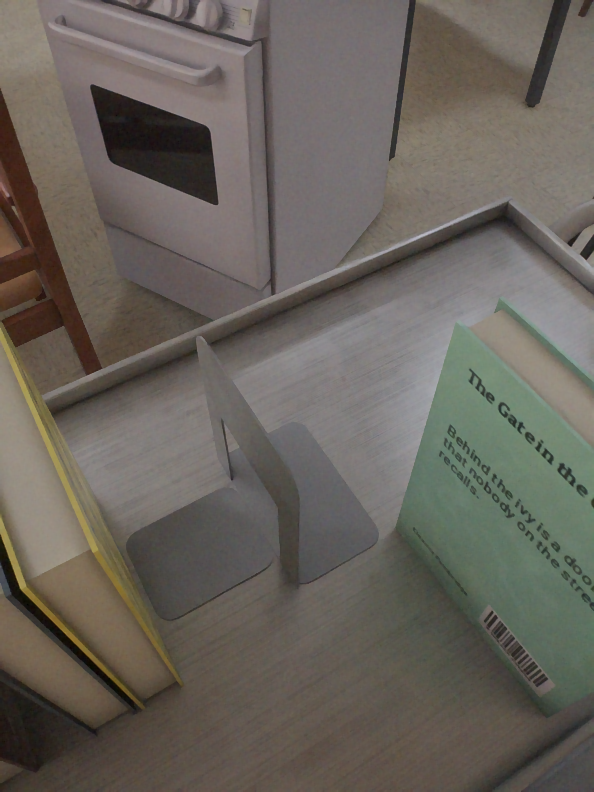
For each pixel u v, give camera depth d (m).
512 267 0.667
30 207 1.100
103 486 0.527
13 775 0.407
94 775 0.412
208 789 0.408
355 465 0.539
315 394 0.578
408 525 0.483
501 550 0.380
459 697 0.439
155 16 1.195
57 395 0.553
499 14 2.845
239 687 0.442
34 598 0.252
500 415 0.319
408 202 2.128
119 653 0.350
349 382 0.586
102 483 0.529
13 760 0.377
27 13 2.847
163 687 0.435
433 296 0.644
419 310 0.634
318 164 1.499
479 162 2.249
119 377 0.577
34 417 0.284
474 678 0.446
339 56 1.360
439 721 0.430
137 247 1.696
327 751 0.420
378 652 0.455
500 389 0.310
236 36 1.106
